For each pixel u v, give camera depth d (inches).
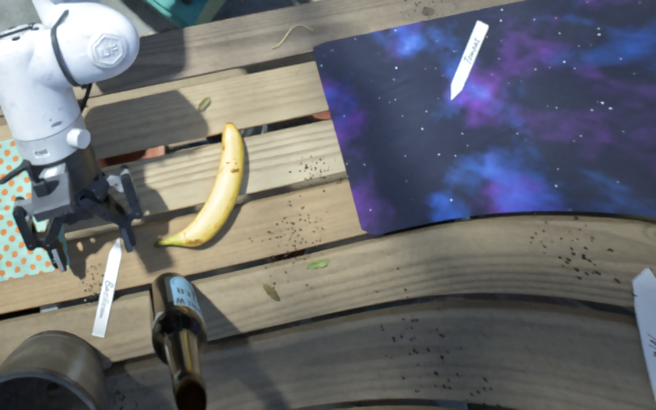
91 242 23.18
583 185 23.58
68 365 18.34
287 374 21.92
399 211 23.27
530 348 22.36
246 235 23.19
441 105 24.33
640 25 25.15
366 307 50.03
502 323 22.47
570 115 24.22
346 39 25.08
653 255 23.21
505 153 23.82
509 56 24.83
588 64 24.74
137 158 43.50
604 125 24.15
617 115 24.25
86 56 17.88
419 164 23.73
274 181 23.71
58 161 18.84
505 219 23.44
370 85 24.57
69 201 16.39
